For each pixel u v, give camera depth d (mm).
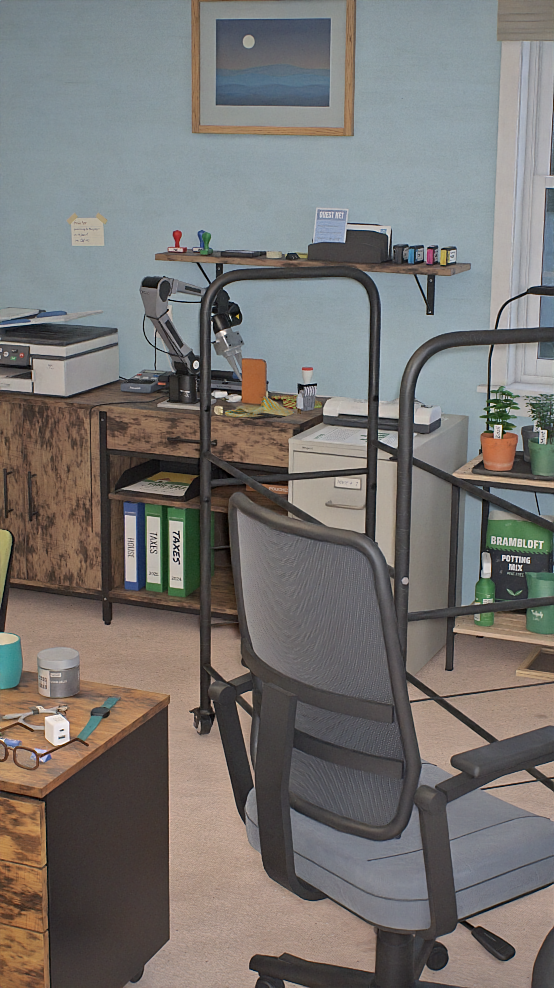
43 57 5462
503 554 4997
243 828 3843
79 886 2832
